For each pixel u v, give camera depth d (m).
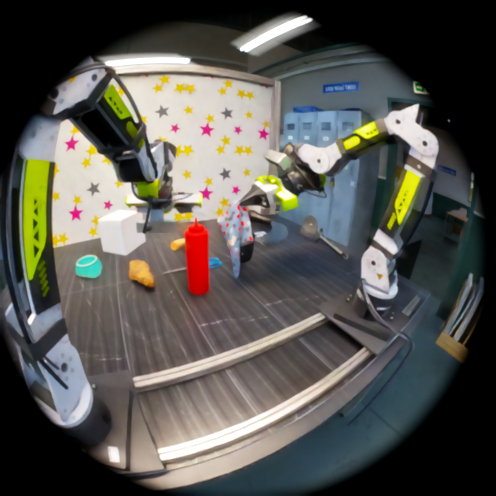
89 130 0.224
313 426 0.253
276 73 2.921
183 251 0.802
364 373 0.337
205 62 3.123
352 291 0.518
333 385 0.314
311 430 0.264
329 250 0.854
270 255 0.794
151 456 0.177
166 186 0.405
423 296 0.545
